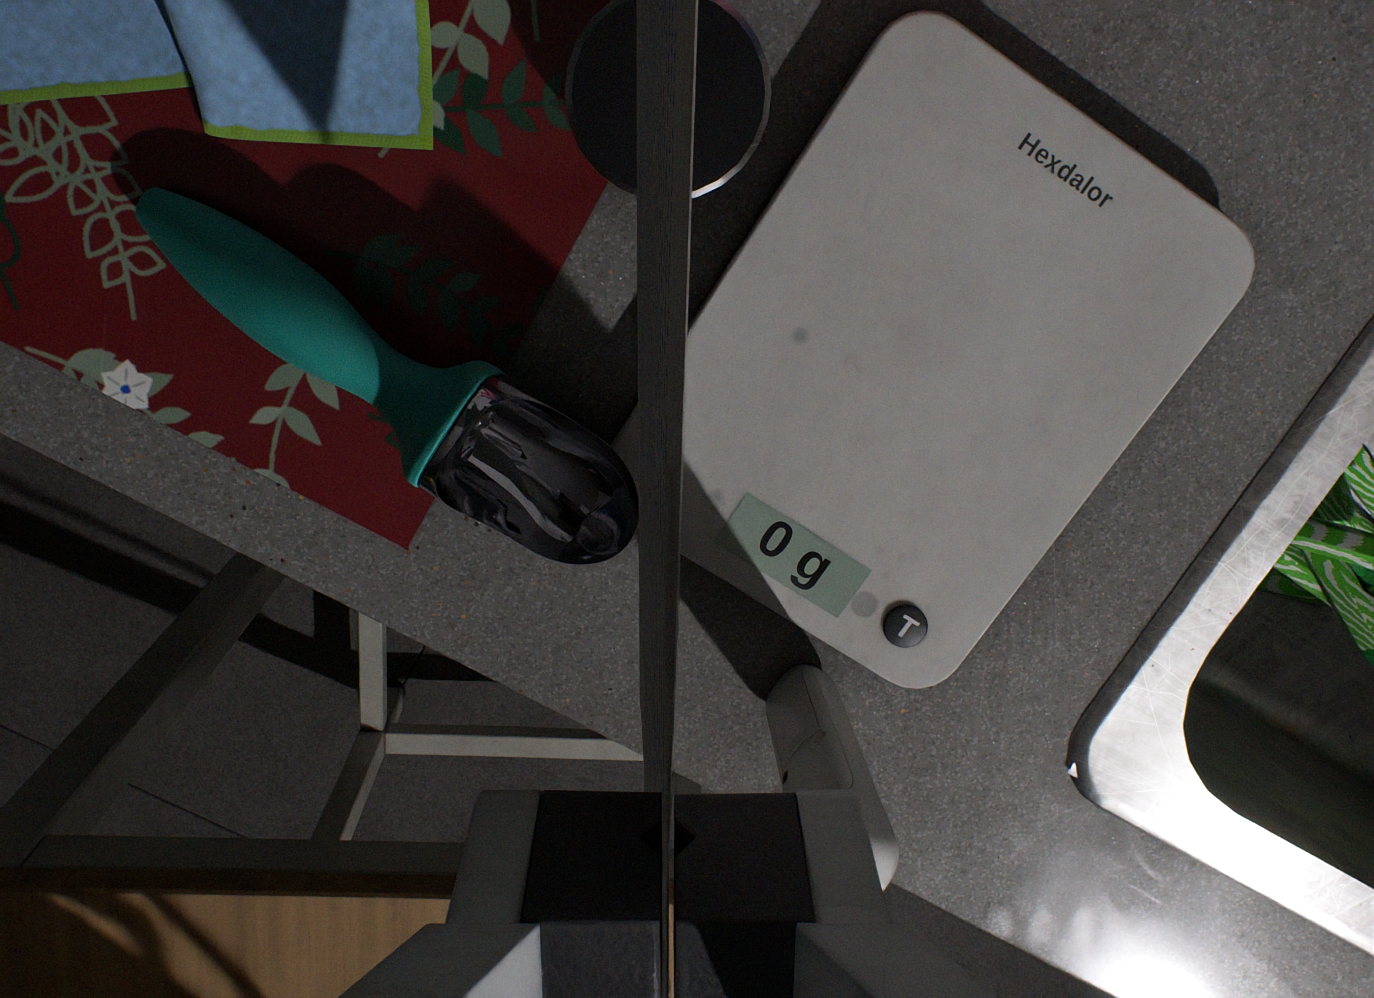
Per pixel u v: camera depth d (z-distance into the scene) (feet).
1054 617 1.707
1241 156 1.545
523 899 0.280
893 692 1.731
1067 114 1.467
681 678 1.715
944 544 1.610
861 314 1.525
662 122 0.465
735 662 1.711
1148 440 1.642
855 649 1.647
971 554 1.615
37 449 1.599
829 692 1.613
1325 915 1.839
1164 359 1.552
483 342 1.576
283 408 1.591
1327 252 1.581
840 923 0.272
